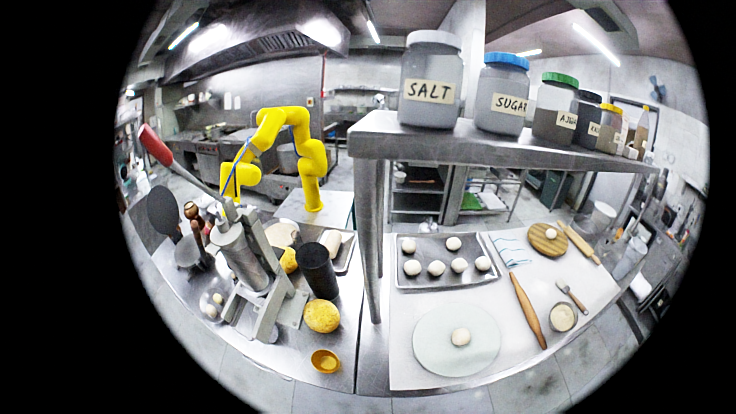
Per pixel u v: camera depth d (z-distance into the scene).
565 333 0.239
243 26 1.050
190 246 0.294
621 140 0.302
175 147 1.458
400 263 0.611
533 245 0.669
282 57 2.734
